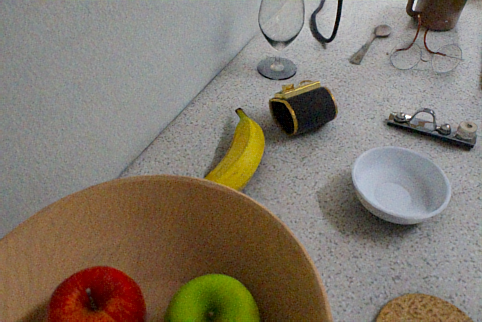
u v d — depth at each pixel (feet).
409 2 2.321
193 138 1.770
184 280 1.269
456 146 1.756
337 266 1.358
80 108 1.320
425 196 1.512
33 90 1.132
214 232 1.265
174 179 1.217
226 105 1.927
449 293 1.298
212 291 1.014
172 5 1.574
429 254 1.393
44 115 1.198
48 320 0.990
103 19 1.276
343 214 1.503
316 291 0.983
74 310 0.995
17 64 1.060
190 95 1.950
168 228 1.290
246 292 1.031
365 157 1.556
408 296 1.268
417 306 1.247
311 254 1.387
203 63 1.956
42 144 1.229
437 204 1.441
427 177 1.540
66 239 1.193
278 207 1.521
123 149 1.611
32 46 1.082
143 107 1.635
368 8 2.613
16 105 1.100
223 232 1.253
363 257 1.382
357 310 1.256
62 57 1.184
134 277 1.264
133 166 1.653
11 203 1.200
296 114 1.677
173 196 1.244
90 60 1.287
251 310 1.000
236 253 1.238
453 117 1.888
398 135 1.799
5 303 1.069
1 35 0.993
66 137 1.309
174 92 1.809
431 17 2.383
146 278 1.270
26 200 1.248
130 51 1.445
